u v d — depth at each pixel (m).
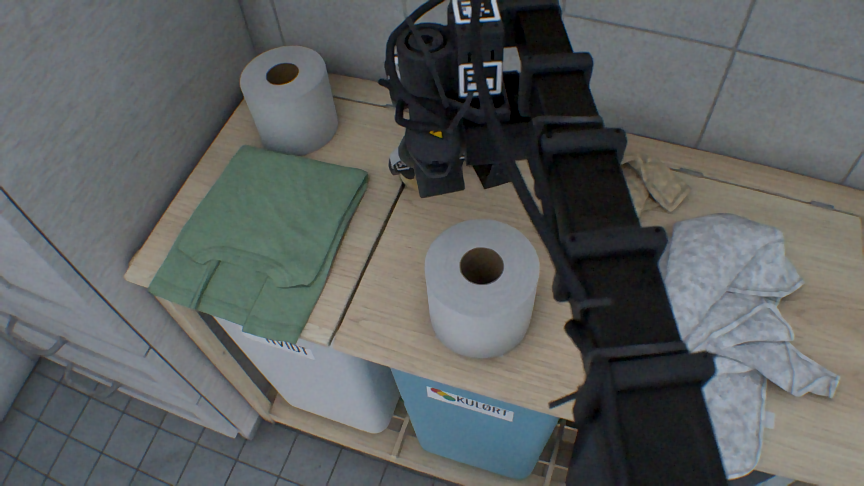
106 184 0.687
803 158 0.743
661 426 0.261
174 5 0.716
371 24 0.807
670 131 0.788
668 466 0.252
